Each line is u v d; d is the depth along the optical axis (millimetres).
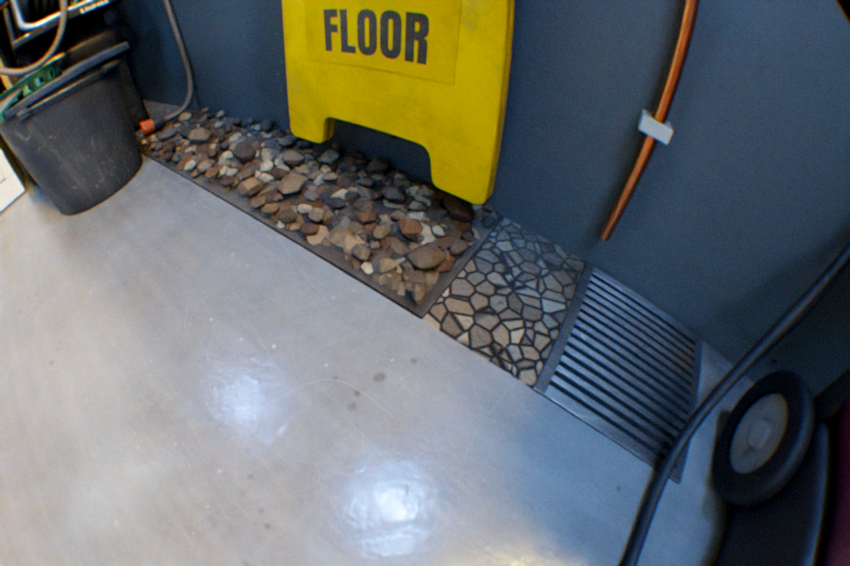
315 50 327
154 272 390
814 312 119
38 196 605
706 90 143
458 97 269
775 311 172
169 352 318
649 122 190
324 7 277
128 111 501
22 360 313
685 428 195
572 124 273
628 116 223
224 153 539
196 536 210
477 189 323
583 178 303
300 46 336
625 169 259
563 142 294
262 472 246
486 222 397
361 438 261
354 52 301
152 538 205
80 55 481
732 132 143
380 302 343
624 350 282
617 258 327
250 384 295
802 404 88
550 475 226
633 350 281
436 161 335
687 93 161
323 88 363
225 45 519
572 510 204
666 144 190
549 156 317
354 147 515
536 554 188
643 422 233
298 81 378
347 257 374
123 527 208
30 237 490
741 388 226
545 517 205
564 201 338
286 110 553
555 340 301
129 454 251
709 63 124
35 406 274
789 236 130
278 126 600
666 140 187
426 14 226
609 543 178
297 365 305
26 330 344
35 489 214
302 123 428
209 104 702
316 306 344
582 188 311
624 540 175
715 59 116
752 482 113
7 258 460
